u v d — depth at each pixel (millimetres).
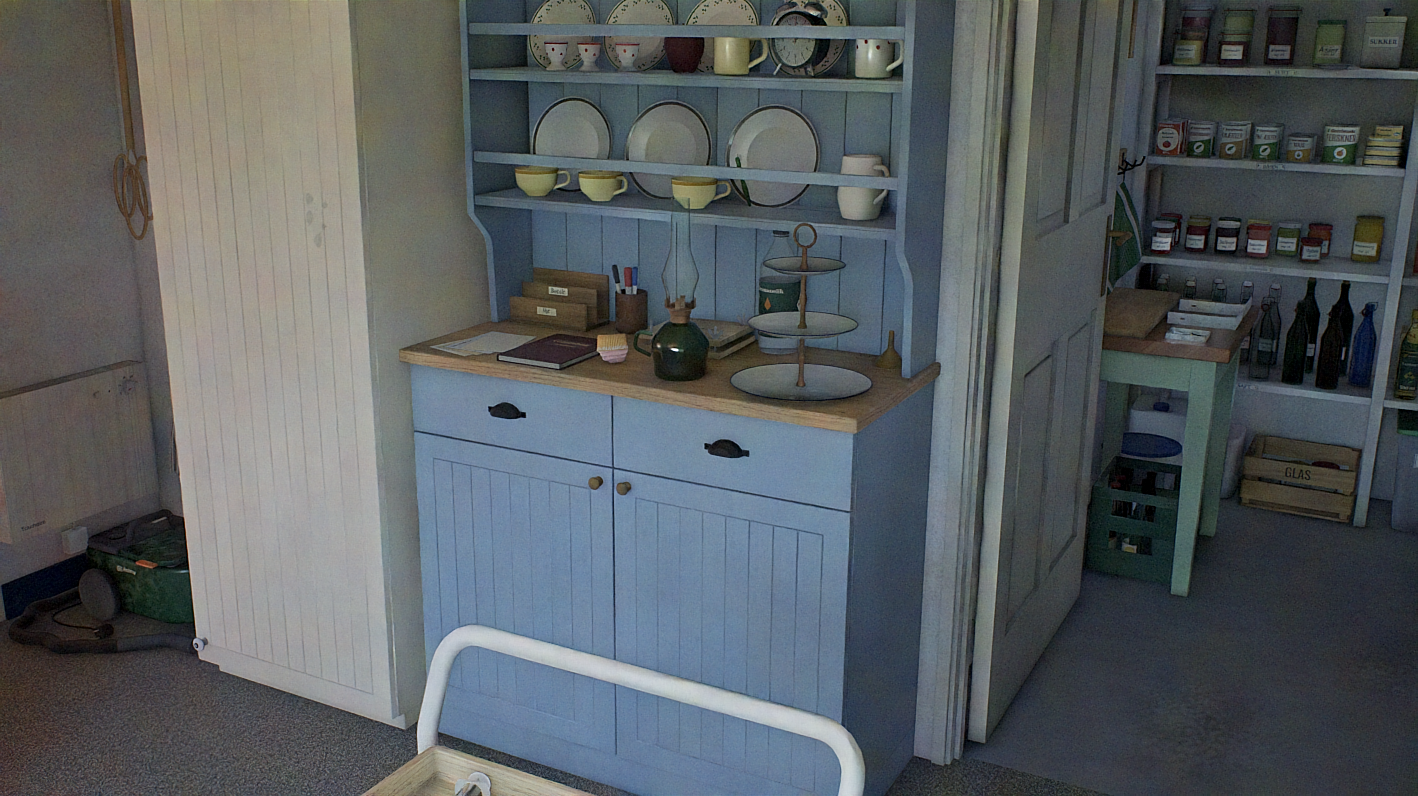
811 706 2461
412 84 2692
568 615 2690
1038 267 2767
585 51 2663
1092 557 3851
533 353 2628
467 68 2750
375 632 2869
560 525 2645
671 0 2722
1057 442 3159
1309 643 3411
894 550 2571
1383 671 3266
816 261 2444
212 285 2859
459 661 2867
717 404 2382
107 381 3583
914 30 2288
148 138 2847
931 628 2787
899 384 2474
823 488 2342
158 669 3237
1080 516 3531
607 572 2616
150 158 2859
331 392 2764
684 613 2550
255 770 2806
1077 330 3249
